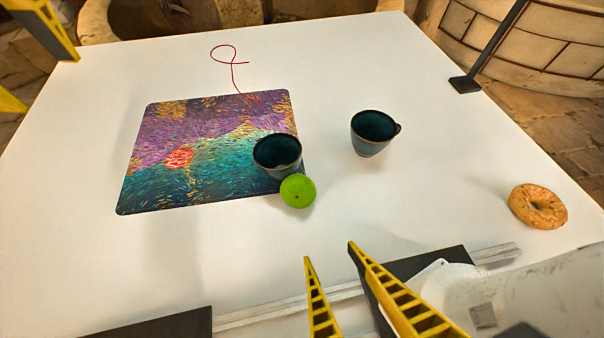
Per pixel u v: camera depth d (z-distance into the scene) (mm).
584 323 121
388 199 443
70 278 371
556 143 1629
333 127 547
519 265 376
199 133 537
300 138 529
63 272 376
